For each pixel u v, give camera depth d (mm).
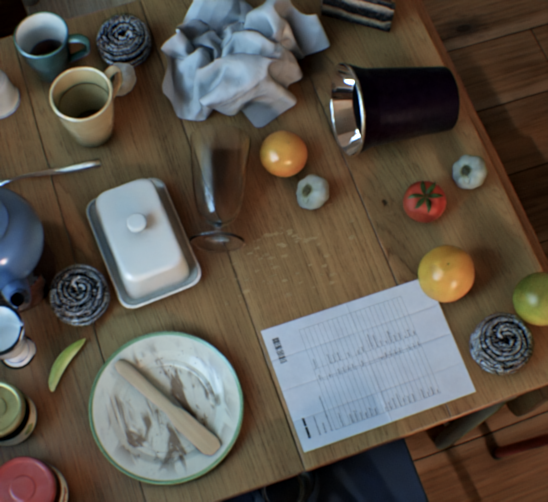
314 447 1139
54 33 1298
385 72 1217
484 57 2233
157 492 1116
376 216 1254
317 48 1323
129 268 1154
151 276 1156
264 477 1125
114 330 1190
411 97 1207
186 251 1222
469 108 1345
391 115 1202
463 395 1166
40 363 1172
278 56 1249
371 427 1149
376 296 1212
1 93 1261
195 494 1116
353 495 1406
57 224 1242
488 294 1216
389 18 1331
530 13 2285
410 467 1423
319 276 1222
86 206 1253
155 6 1374
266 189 1266
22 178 1251
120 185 1199
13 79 1324
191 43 1322
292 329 1194
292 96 1282
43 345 1181
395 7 1380
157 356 1167
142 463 1114
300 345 1186
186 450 1128
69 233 1238
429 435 1896
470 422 1585
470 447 1888
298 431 1146
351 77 1266
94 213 1240
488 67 2223
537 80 2212
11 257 1058
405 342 1190
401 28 1367
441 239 1244
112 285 1212
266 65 1231
